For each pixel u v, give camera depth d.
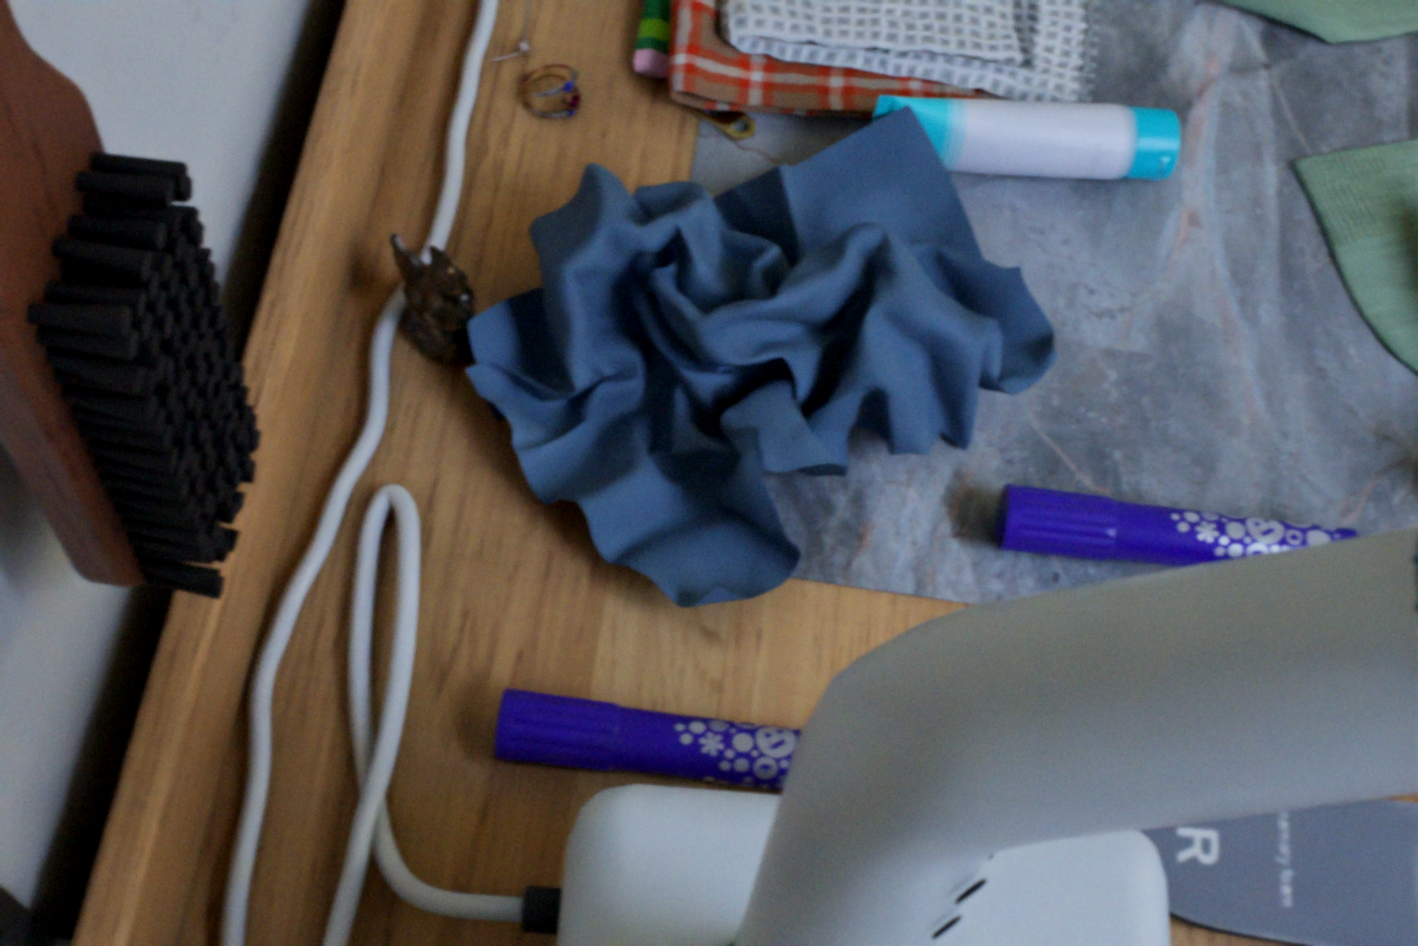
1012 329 0.597
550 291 0.576
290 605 0.555
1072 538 0.566
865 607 0.571
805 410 0.585
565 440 0.579
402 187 0.635
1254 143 0.660
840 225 0.623
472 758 0.542
